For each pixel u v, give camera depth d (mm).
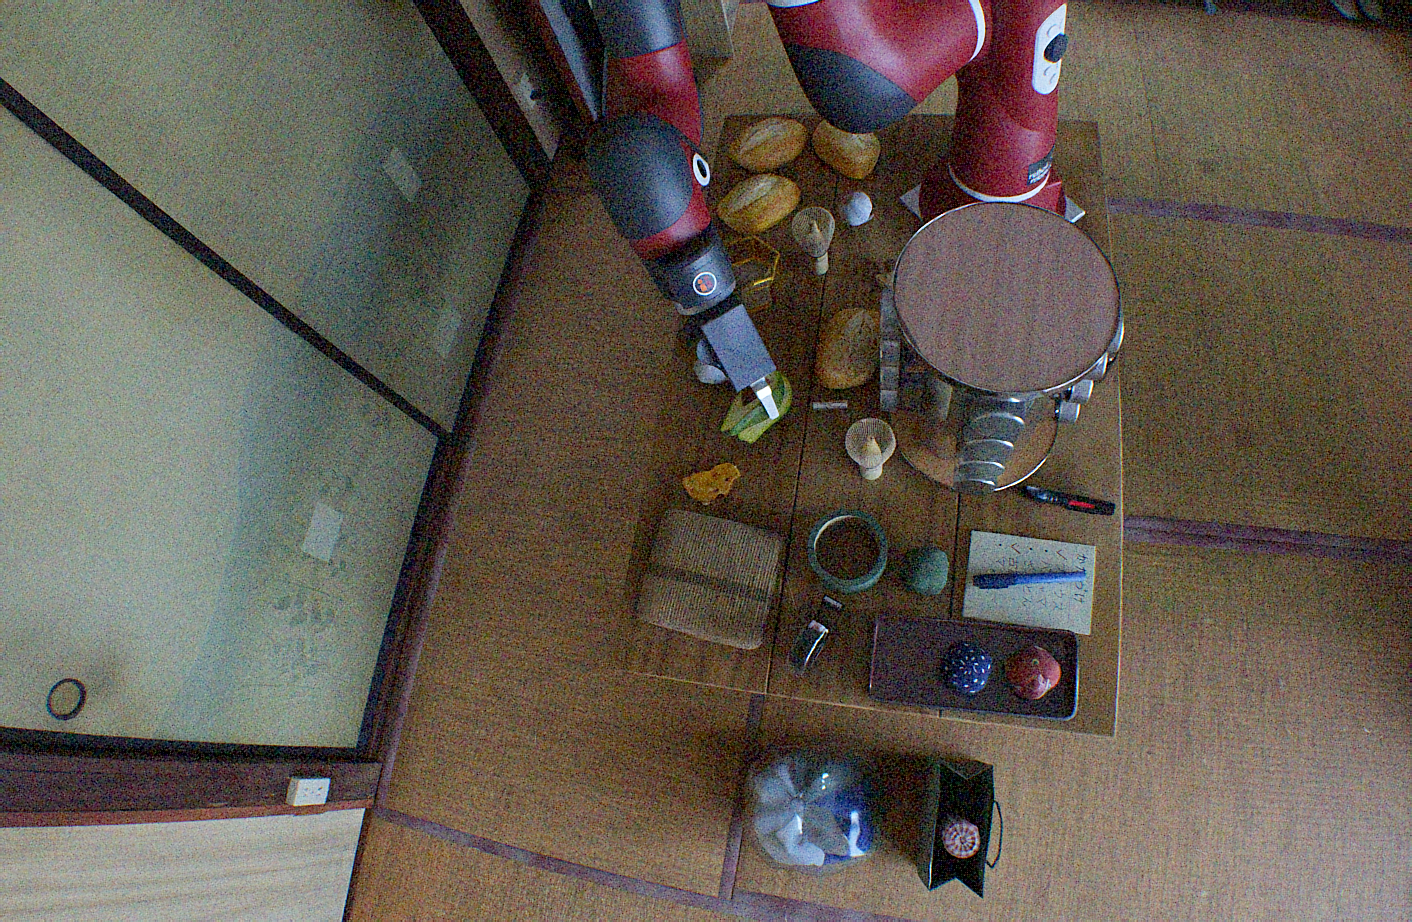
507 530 1772
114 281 967
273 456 1329
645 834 1461
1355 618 1296
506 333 1980
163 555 1101
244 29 1079
